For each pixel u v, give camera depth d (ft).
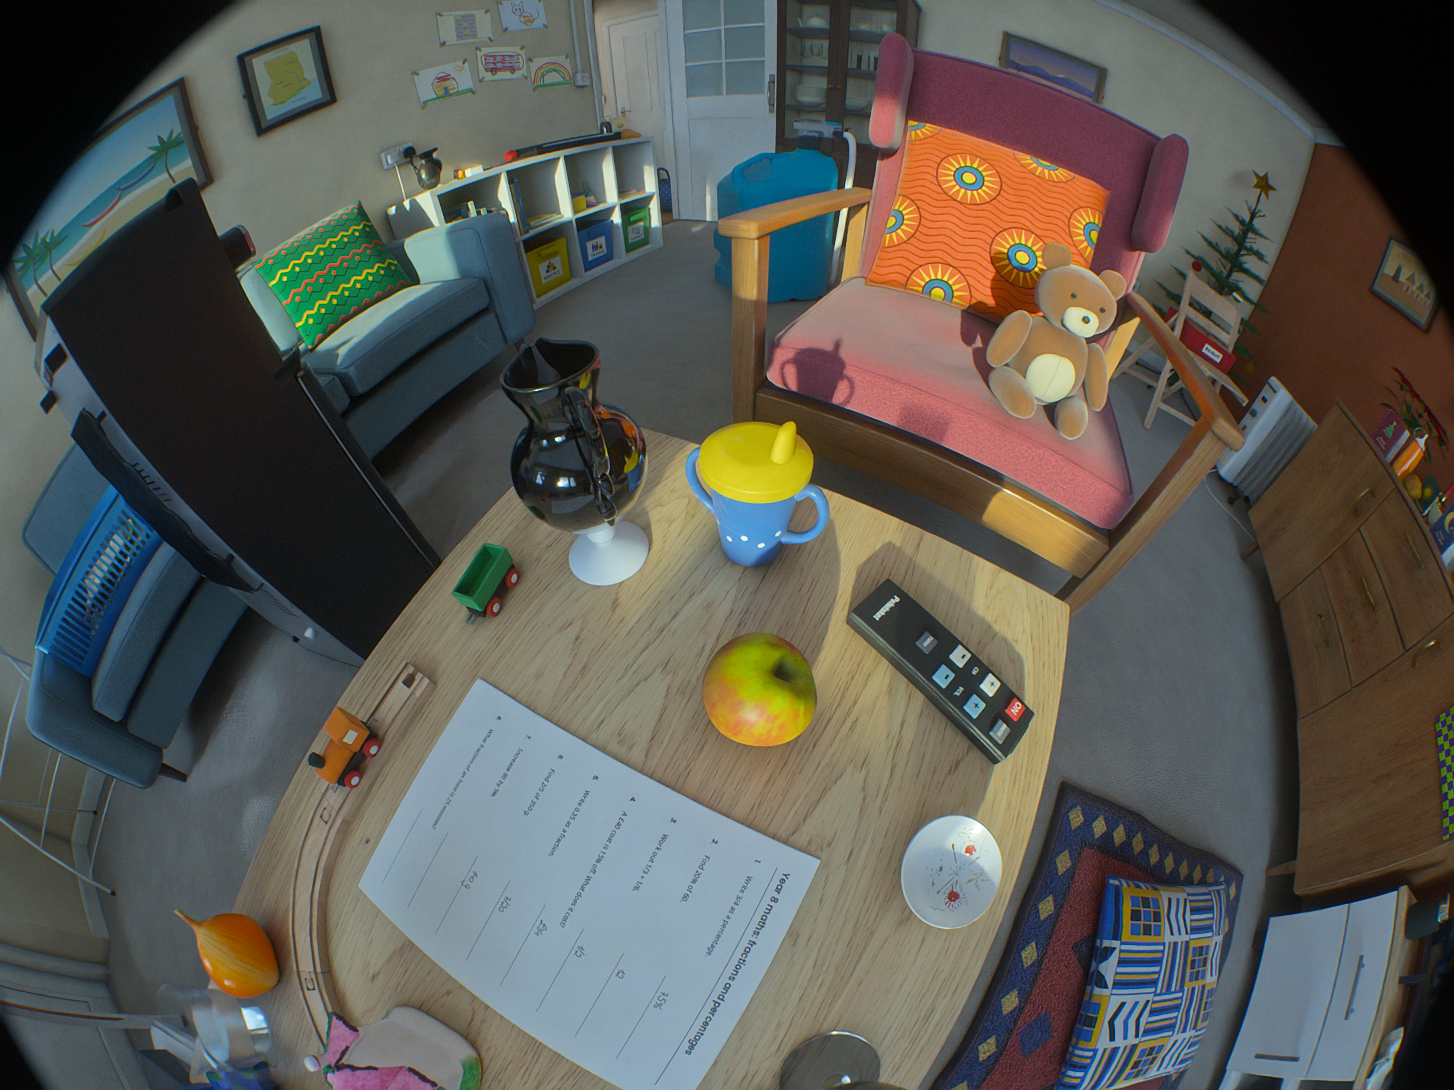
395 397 3.174
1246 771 2.083
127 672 1.479
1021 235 1.576
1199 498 3.605
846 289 2.333
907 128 1.526
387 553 2.534
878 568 1.265
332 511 1.991
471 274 3.227
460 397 4.349
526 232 4.466
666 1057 0.715
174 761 2.340
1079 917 1.868
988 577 1.248
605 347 4.618
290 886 0.840
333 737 0.875
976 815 0.941
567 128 4.273
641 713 1.088
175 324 0.624
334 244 2.367
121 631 1.407
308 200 2.151
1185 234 2.877
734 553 1.230
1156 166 0.722
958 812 0.948
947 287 2.051
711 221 8.035
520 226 4.315
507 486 3.526
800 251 4.482
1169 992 1.209
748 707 0.875
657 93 6.034
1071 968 1.727
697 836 0.947
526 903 0.874
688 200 7.626
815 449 2.399
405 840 0.928
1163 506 1.373
